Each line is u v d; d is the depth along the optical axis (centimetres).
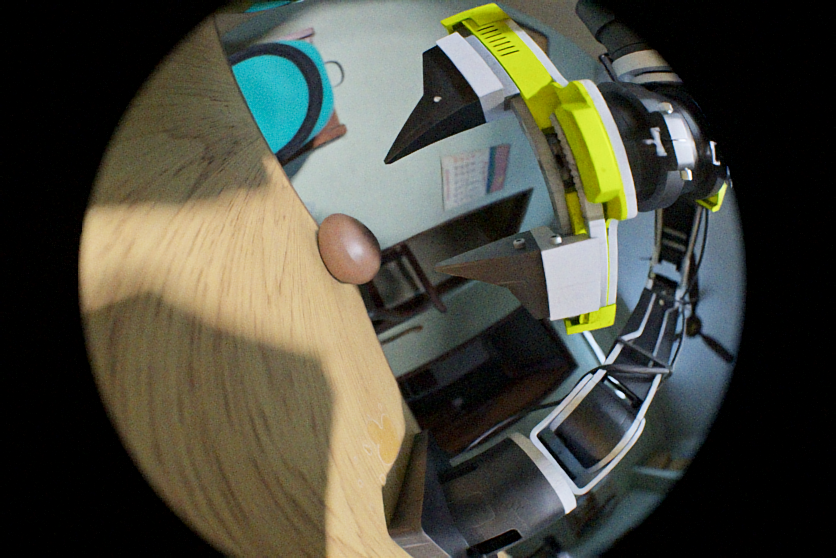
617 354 8.8
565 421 7.8
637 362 6.9
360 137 50.5
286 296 8.3
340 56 25.1
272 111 18.4
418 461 9.1
